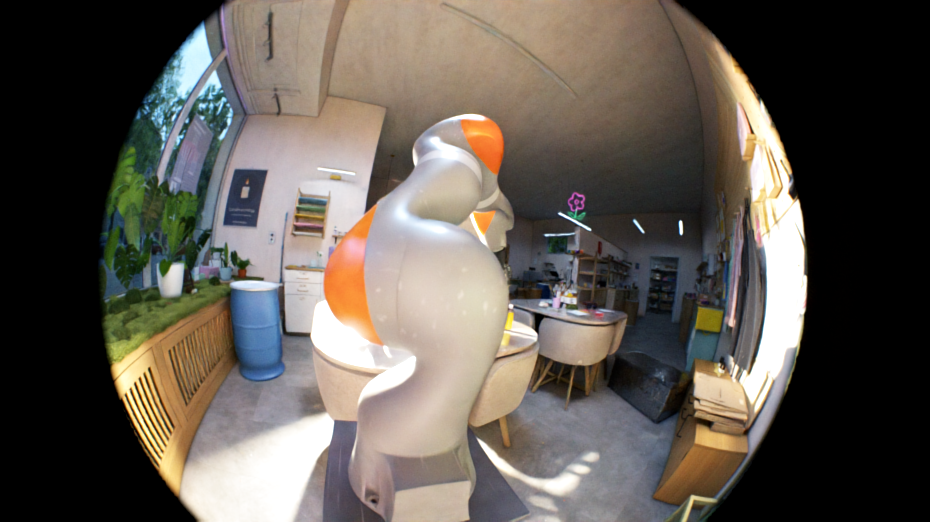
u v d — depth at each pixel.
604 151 3.131
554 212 7.985
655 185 3.530
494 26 1.206
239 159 1.791
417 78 2.178
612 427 1.038
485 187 0.590
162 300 0.477
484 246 0.243
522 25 1.116
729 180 0.724
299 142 2.261
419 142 0.452
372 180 6.111
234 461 0.384
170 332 0.393
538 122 2.892
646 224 5.403
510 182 5.795
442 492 0.169
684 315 2.657
